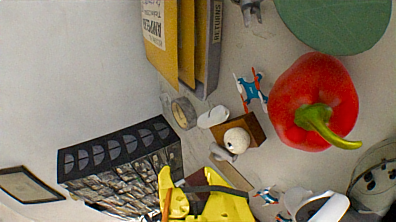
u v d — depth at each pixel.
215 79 0.237
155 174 0.603
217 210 0.063
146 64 0.526
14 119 0.243
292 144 0.086
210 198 0.076
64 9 0.286
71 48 0.344
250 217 0.056
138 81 0.533
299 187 0.123
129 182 0.496
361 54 0.062
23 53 0.238
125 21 0.418
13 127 0.240
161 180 0.113
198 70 0.257
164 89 0.524
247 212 0.062
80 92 0.409
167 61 0.221
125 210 0.578
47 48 0.292
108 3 0.362
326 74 0.061
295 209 0.082
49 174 0.379
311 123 0.069
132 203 0.612
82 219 0.620
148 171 0.520
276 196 0.173
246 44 0.180
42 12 0.243
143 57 0.508
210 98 0.287
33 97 0.295
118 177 0.430
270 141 0.179
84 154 0.472
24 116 0.276
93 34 0.373
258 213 0.223
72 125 0.421
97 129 0.496
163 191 0.085
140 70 0.521
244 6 0.127
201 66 0.245
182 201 0.072
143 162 0.488
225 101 0.249
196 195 0.320
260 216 0.217
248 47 0.178
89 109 0.449
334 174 0.085
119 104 0.520
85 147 0.445
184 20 0.196
